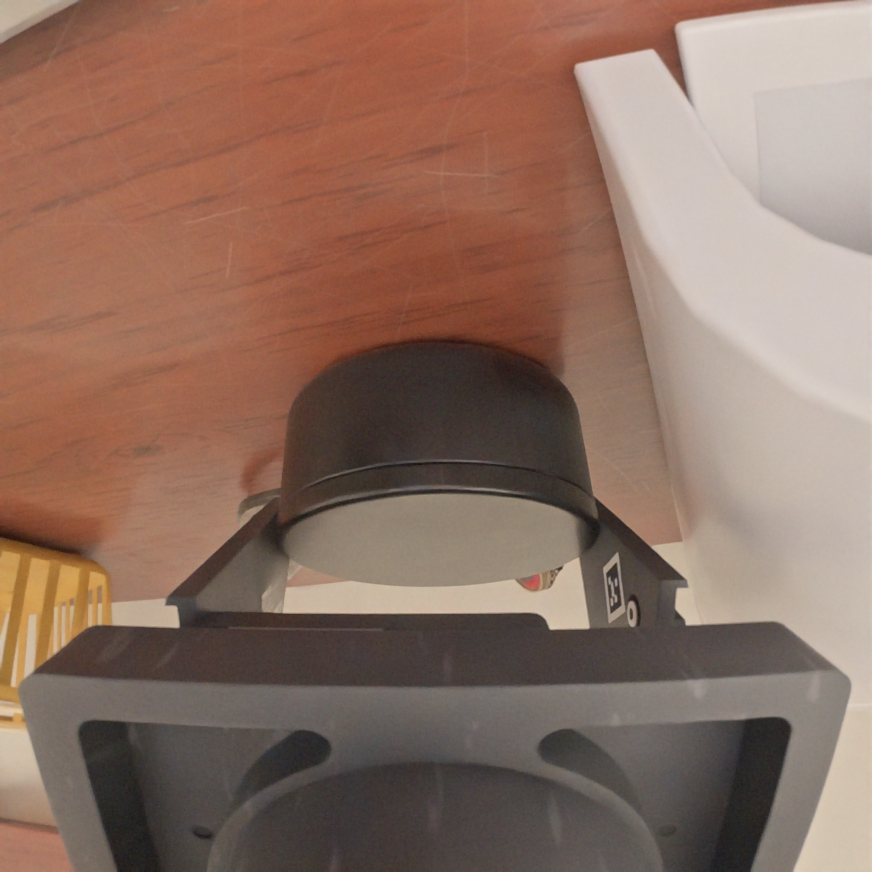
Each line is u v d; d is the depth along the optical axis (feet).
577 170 0.385
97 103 0.332
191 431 0.657
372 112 0.348
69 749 0.276
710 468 0.308
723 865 0.313
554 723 0.268
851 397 0.178
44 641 0.823
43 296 0.474
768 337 0.195
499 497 0.442
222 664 0.286
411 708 0.268
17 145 0.352
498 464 0.450
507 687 0.265
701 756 0.318
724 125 0.326
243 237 0.431
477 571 0.582
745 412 0.230
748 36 0.276
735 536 0.346
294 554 0.536
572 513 0.469
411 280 0.472
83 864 0.288
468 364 0.490
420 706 0.267
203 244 0.435
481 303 0.495
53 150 0.358
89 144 0.357
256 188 0.395
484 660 0.290
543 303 0.496
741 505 0.303
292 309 0.498
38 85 0.317
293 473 0.499
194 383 0.583
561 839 0.229
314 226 0.424
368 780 0.262
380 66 0.322
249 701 0.269
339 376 0.508
